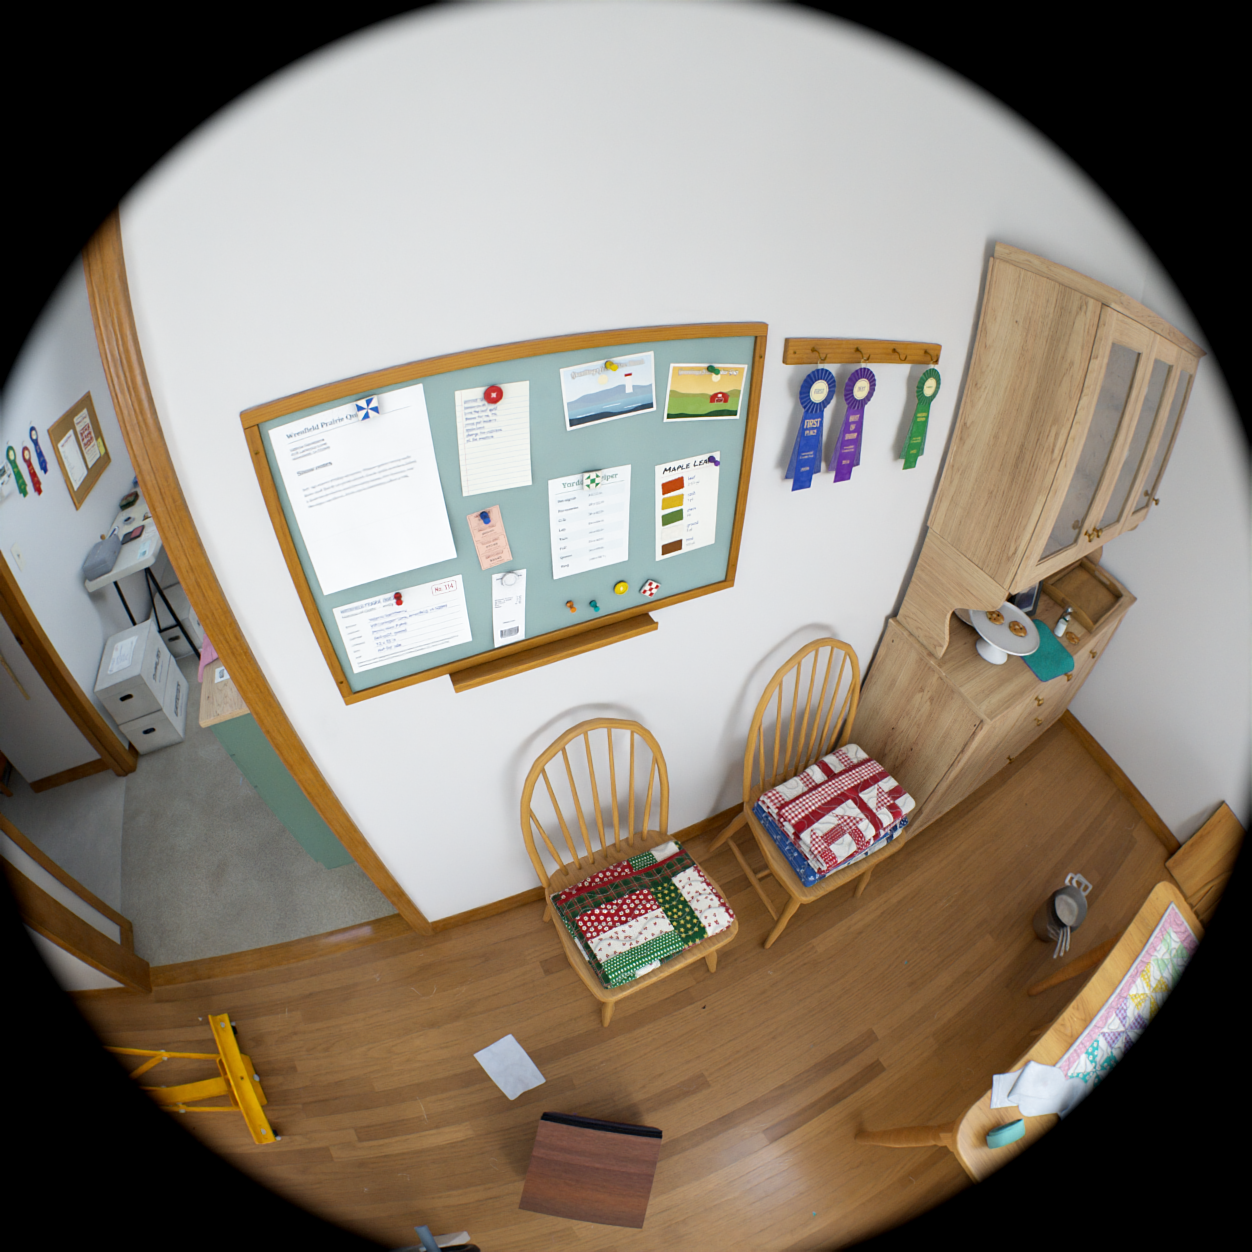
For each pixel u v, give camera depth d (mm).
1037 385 944
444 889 1576
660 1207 1042
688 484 1011
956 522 1311
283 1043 1344
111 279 386
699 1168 1143
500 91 469
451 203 560
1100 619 1596
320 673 931
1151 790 1822
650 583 1115
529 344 725
